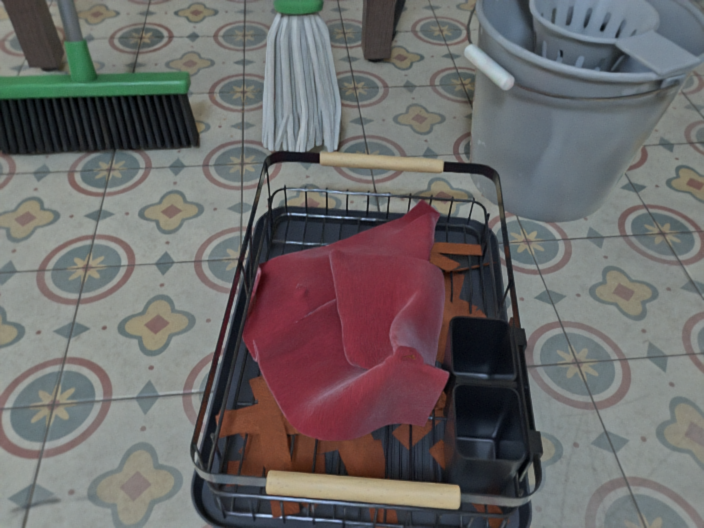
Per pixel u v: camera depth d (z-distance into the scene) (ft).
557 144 2.500
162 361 2.327
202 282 2.591
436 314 2.240
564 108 2.355
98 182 2.991
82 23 4.017
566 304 2.571
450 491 1.596
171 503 1.976
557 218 2.864
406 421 2.040
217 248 2.724
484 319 1.970
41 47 3.478
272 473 1.617
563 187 2.687
